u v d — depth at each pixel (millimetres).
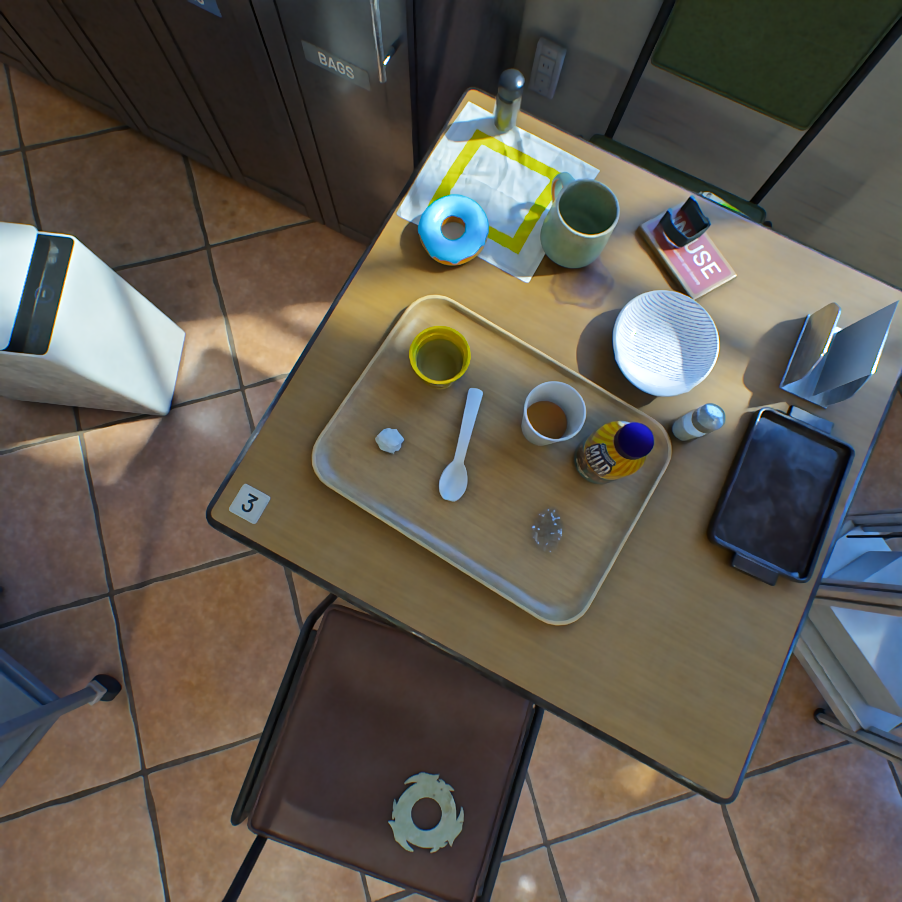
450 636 628
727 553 653
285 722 846
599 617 636
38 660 1287
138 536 1342
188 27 966
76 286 1002
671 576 646
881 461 1423
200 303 1450
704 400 685
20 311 966
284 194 1371
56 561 1327
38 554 1328
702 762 612
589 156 741
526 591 635
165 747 1262
